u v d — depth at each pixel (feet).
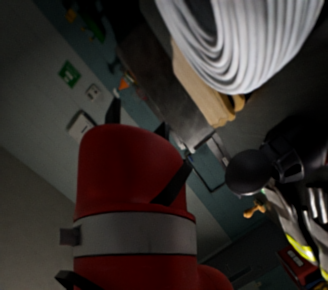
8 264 5.120
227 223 11.458
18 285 5.054
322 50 0.363
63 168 8.252
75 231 0.305
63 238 0.292
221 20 0.320
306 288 5.750
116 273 0.267
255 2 0.248
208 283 0.408
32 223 6.604
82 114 6.739
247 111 0.897
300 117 0.583
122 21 5.368
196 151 8.535
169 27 0.534
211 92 0.830
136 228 0.271
